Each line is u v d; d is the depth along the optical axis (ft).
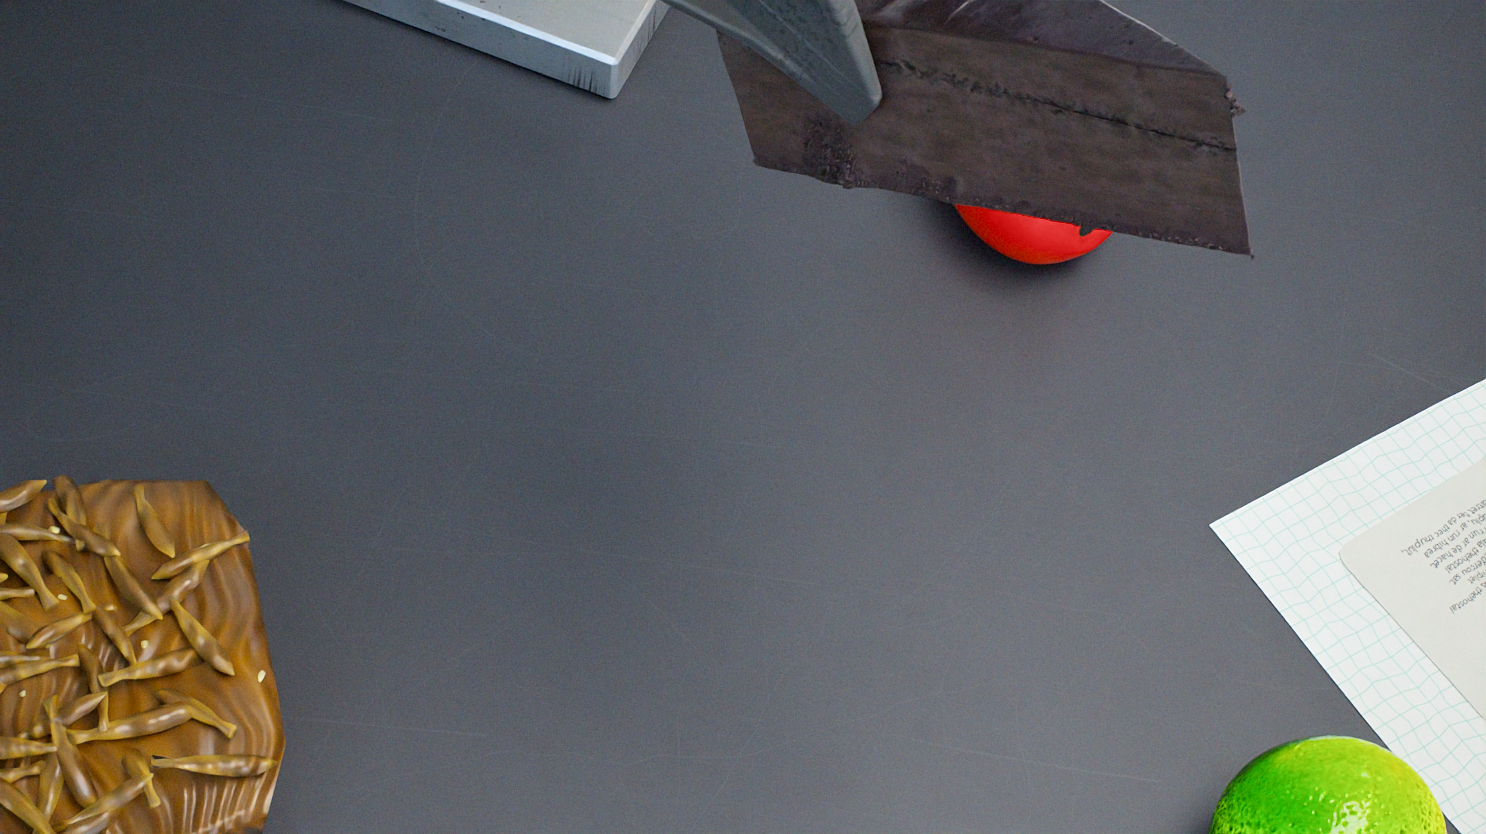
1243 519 2.397
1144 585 2.351
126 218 2.484
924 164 1.846
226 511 2.188
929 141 1.831
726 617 2.298
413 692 2.232
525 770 2.200
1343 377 2.499
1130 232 1.760
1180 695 2.292
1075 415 2.448
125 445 2.344
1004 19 1.760
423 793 2.181
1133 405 2.460
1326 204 2.616
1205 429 2.452
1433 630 2.346
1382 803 2.051
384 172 2.540
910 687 2.274
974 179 1.823
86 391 2.373
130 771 2.033
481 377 2.417
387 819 2.165
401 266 2.479
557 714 2.231
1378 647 2.333
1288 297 2.547
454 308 2.457
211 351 2.408
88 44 2.599
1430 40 2.753
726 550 2.335
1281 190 2.622
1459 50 2.748
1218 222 1.708
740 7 1.832
